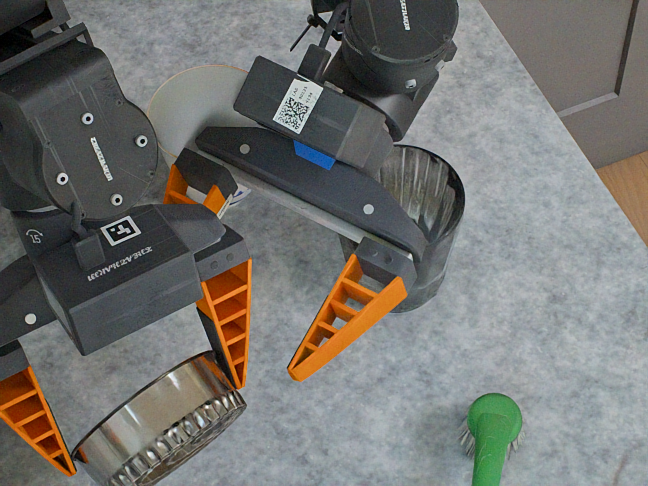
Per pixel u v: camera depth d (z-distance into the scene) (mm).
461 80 1156
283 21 1193
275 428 992
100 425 820
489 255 1066
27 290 792
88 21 1196
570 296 1046
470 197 1094
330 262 1065
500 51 1172
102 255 741
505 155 1115
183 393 826
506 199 1093
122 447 820
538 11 1806
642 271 1056
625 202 2216
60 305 734
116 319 741
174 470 901
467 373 1013
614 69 1964
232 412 851
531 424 991
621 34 1911
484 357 1020
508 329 1032
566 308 1040
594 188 1097
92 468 837
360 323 858
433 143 1122
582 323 1034
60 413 1001
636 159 2260
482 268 1060
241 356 867
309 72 836
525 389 1006
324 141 810
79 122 704
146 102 1149
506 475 971
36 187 716
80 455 839
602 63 1943
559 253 1066
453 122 1133
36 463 981
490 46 1175
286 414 998
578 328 1031
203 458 981
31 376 810
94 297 728
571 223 1080
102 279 737
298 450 983
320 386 1009
